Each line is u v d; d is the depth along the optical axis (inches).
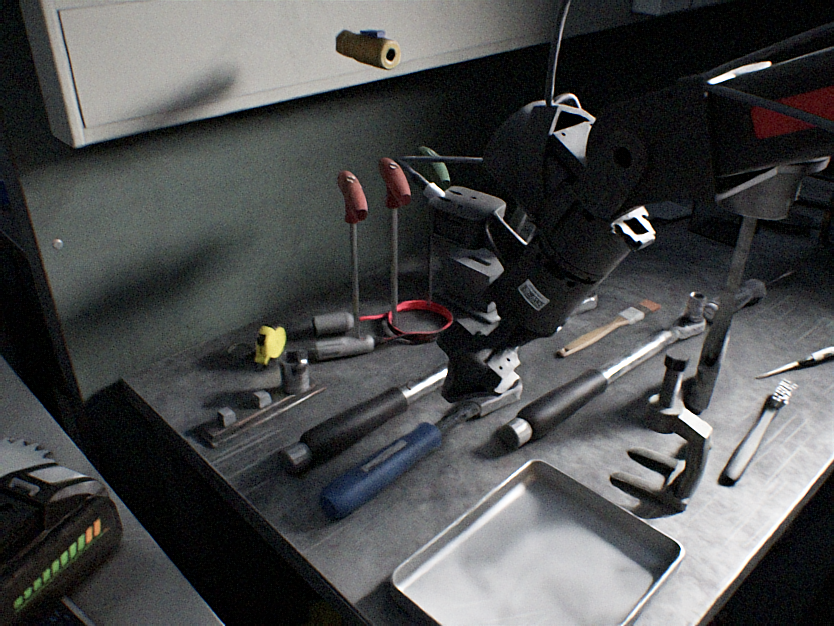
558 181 18.82
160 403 30.03
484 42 34.19
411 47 31.24
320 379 31.56
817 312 36.87
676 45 54.02
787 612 49.62
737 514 25.42
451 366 21.71
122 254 30.06
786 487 26.55
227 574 42.35
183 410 29.68
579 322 35.74
